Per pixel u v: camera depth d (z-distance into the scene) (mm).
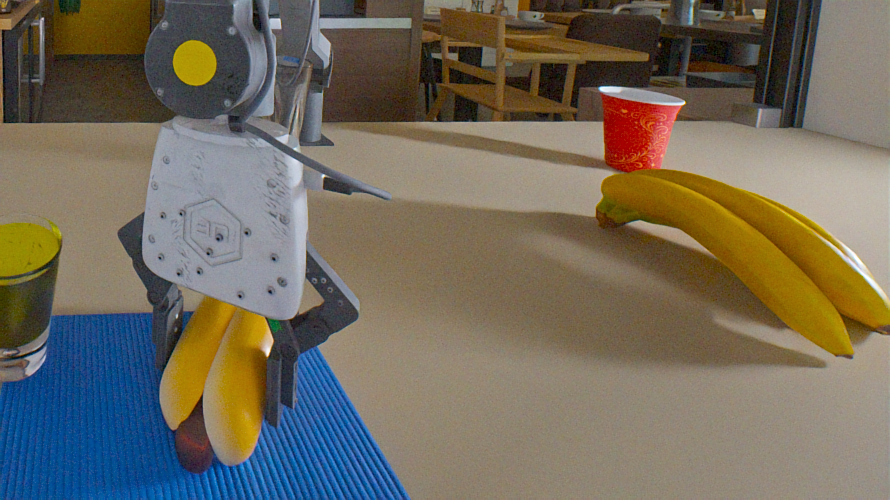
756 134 778
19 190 588
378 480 258
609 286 417
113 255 460
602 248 472
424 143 739
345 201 563
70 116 3255
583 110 1322
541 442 282
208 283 279
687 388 318
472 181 613
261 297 262
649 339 359
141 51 5048
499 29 1772
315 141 736
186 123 301
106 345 348
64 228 506
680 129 801
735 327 370
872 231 501
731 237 387
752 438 285
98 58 5029
